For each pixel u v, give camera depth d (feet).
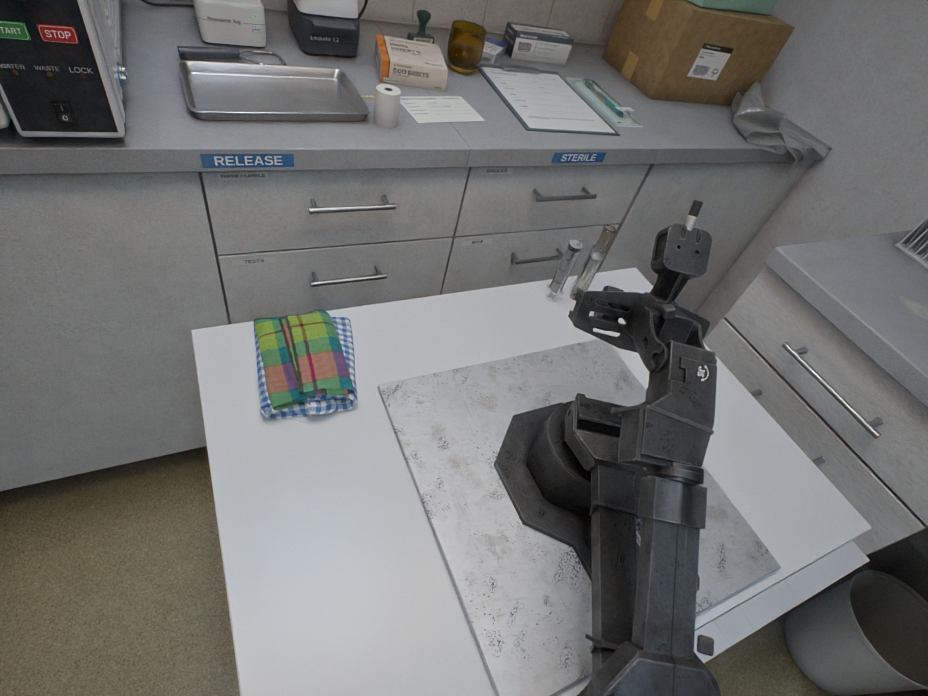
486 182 3.242
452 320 2.763
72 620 3.488
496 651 1.699
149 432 3.768
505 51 4.161
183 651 3.502
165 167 2.352
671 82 4.133
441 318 2.755
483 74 3.736
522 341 2.770
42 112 2.004
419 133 2.918
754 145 3.987
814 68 4.397
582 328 1.800
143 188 2.447
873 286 2.919
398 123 2.945
